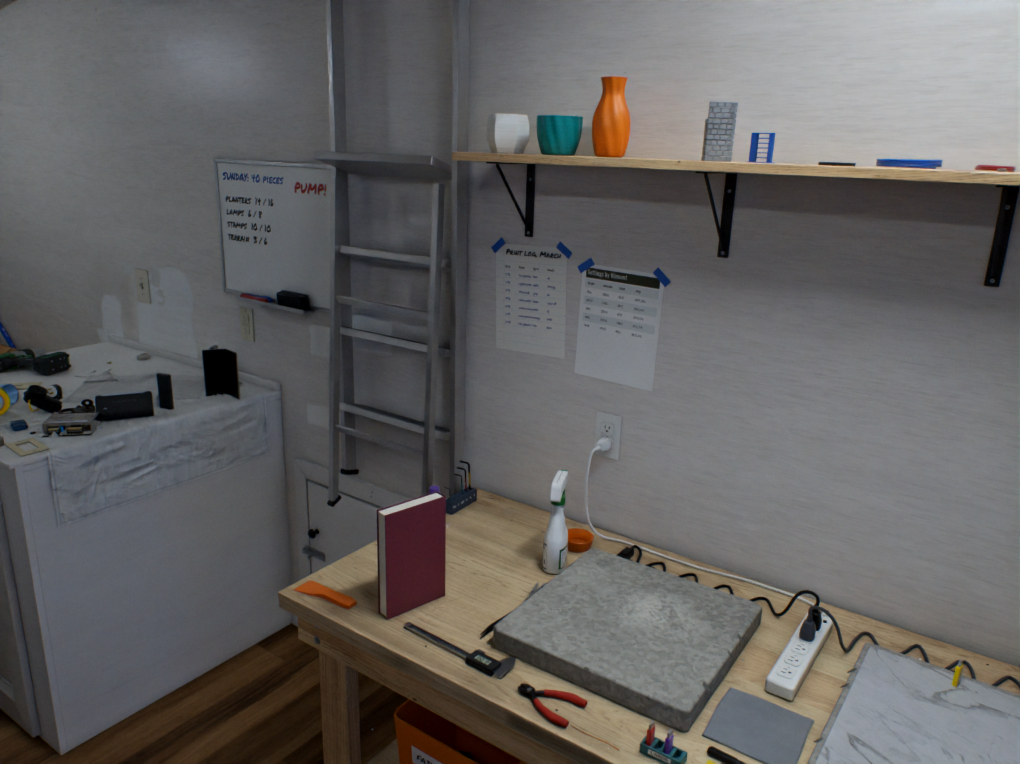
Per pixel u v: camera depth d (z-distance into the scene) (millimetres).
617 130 1636
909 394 1547
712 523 1857
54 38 3031
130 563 2351
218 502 2571
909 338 1525
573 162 1637
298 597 1677
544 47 1839
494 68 1929
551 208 1922
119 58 2815
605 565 1760
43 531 2119
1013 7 1320
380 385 2407
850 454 1638
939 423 1527
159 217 2888
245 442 2610
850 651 1555
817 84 1520
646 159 1544
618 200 1815
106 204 3075
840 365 1610
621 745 1289
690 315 1775
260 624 2822
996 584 1531
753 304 1686
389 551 1567
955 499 1540
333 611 1631
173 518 2443
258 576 2771
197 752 2314
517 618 1551
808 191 1572
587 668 1408
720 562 1867
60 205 3281
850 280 1563
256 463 2668
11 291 3718
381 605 1620
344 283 2332
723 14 1592
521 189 1960
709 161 1474
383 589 1602
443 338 2217
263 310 2656
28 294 3624
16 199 3491
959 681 1392
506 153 1808
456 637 1558
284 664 2715
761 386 1716
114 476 2251
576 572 1727
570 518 2097
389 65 2115
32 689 2293
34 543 2106
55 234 3358
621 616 1569
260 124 2462
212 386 2589
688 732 1323
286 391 2680
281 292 2516
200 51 2551
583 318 1937
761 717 1361
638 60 1715
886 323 1542
